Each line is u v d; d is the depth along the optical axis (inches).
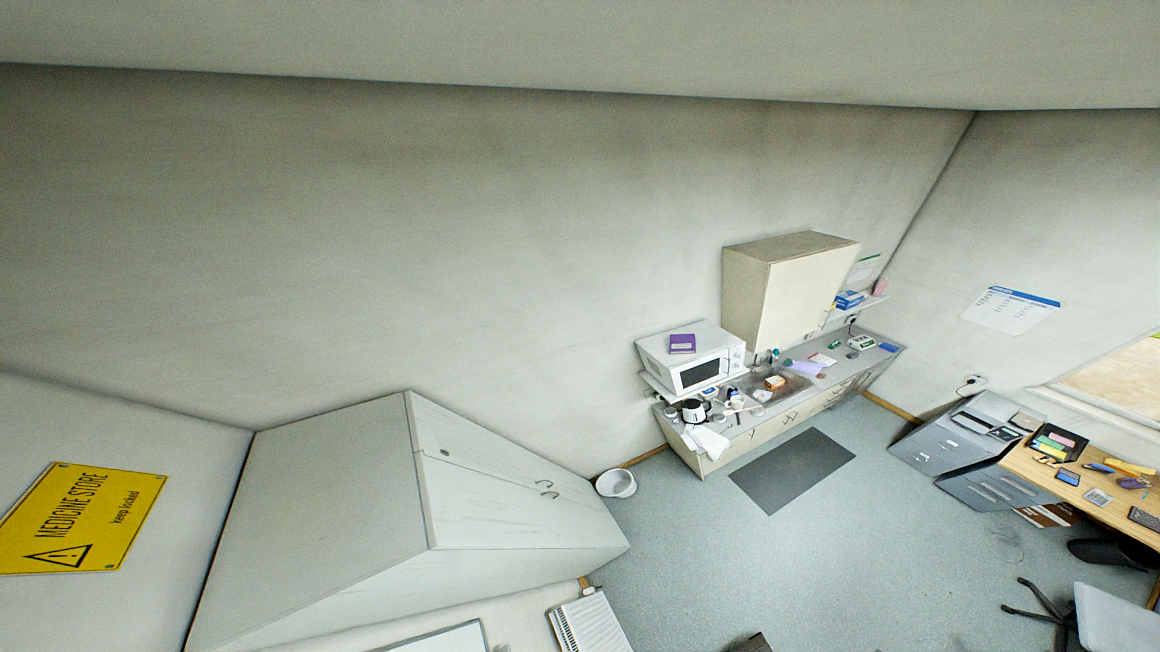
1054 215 55.65
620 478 93.57
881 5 6.67
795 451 103.44
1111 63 12.66
